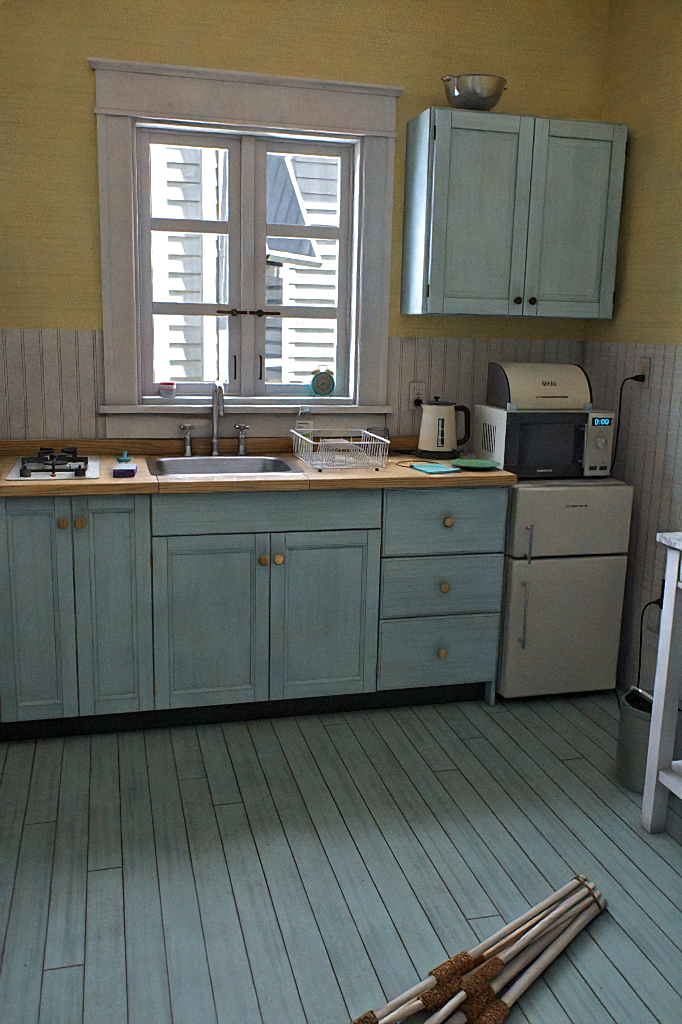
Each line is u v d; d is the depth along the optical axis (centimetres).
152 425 346.3
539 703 347.9
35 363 332.6
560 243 343.3
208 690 312.5
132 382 341.1
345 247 361.6
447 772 292.1
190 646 308.1
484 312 341.2
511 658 338.0
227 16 324.8
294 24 331.1
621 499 335.9
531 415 333.6
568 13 355.9
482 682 348.0
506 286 341.9
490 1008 185.8
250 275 352.1
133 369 340.2
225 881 232.1
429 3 341.7
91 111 320.0
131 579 298.0
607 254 349.1
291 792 277.2
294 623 316.0
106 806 266.6
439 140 323.5
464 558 326.8
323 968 201.6
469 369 376.3
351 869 238.7
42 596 291.9
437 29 344.4
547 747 311.3
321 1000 192.0
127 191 326.8
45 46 312.1
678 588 243.8
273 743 309.3
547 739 317.4
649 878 237.9
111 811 263.9
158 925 214.7
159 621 302.7
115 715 313.3
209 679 312.3
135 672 304.7
